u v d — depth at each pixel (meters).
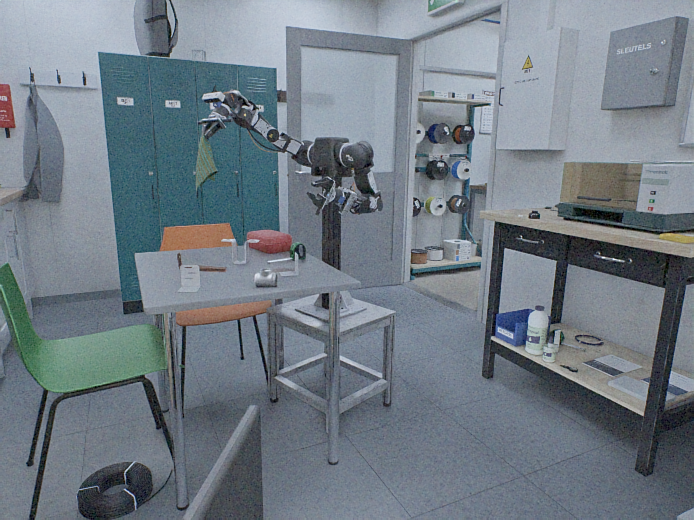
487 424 2.086
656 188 1.692
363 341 2.986
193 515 0.742
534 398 2.314
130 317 3.364
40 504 1.587
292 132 3.628
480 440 1.969
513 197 2.982
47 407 2.181
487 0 3.044
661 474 1.774
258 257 1.983
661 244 1.578
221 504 0.829
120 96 3.102
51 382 1.467
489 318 2.448
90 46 3.393
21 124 3.313
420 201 4.904
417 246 5.005
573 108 2.542
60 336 3.008
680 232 1.765
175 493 1.644
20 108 3.292
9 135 3.278
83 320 3.294
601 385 1.942
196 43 3.687
